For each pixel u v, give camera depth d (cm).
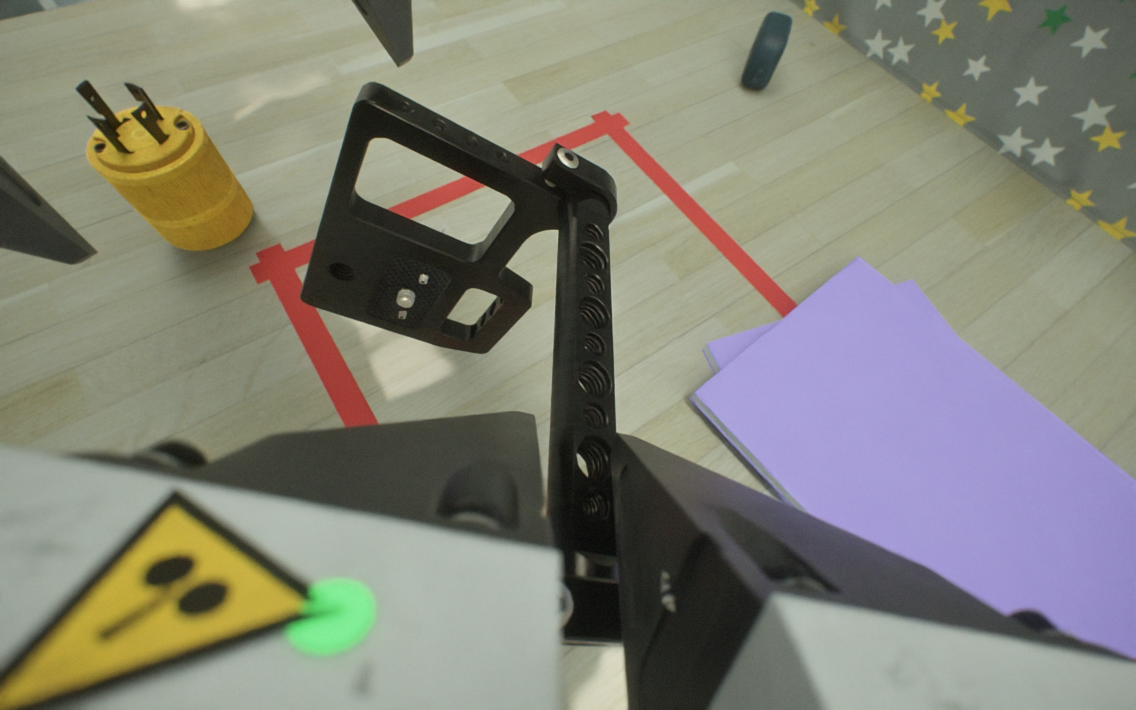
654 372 31.3
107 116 26.2
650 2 50.7
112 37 41.4
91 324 29.6
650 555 7.0
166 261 32.0
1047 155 41.6
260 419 27.8
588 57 45.6
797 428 28.3
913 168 42.3
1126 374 34.3
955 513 26.8
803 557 5.5
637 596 7.4
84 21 42.0
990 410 29.9
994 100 42.8
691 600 5.6
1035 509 27.3
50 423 26.8
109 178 26.1
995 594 25.1
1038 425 29.7
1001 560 25.9
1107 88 36.9
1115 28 35.3
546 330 32.0
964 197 41.2
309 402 28.5
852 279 33.7
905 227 39.0
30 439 26.3
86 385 27.9
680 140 41.5
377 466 5.3
